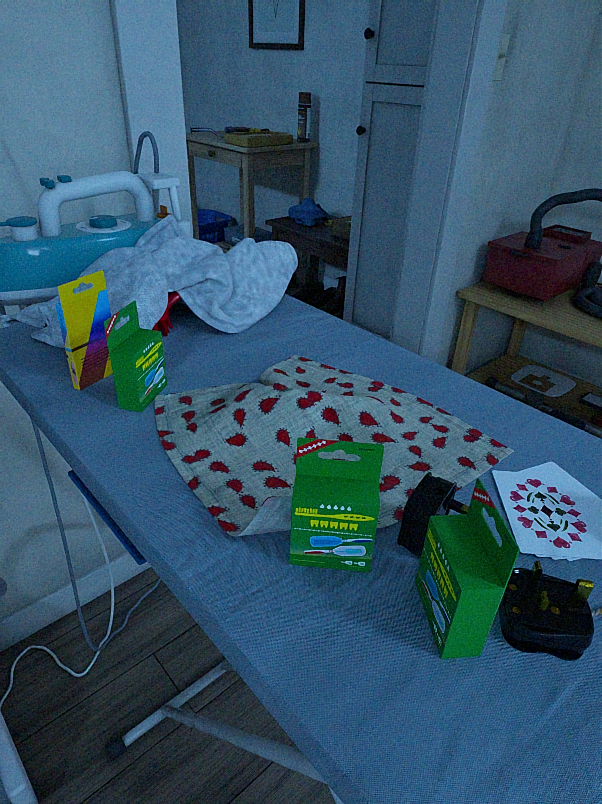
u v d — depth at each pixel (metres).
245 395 0.476
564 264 1.738
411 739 0.265
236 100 3.273
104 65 0.871
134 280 0.580
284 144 2.752
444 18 1.459
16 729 1.090
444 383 0.564
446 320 1.978
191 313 0.692
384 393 0.539
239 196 3.574
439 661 0.300
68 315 0.486
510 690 0.288
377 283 2.320
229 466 0.434
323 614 0.323
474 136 1.587
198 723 0.901
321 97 2.780
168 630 1.290
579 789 0.249
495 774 0.253
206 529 0.377
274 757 0.651
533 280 1.770
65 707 1.130
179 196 1.038
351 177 2.812
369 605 0.330
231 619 0.318
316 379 0.558
